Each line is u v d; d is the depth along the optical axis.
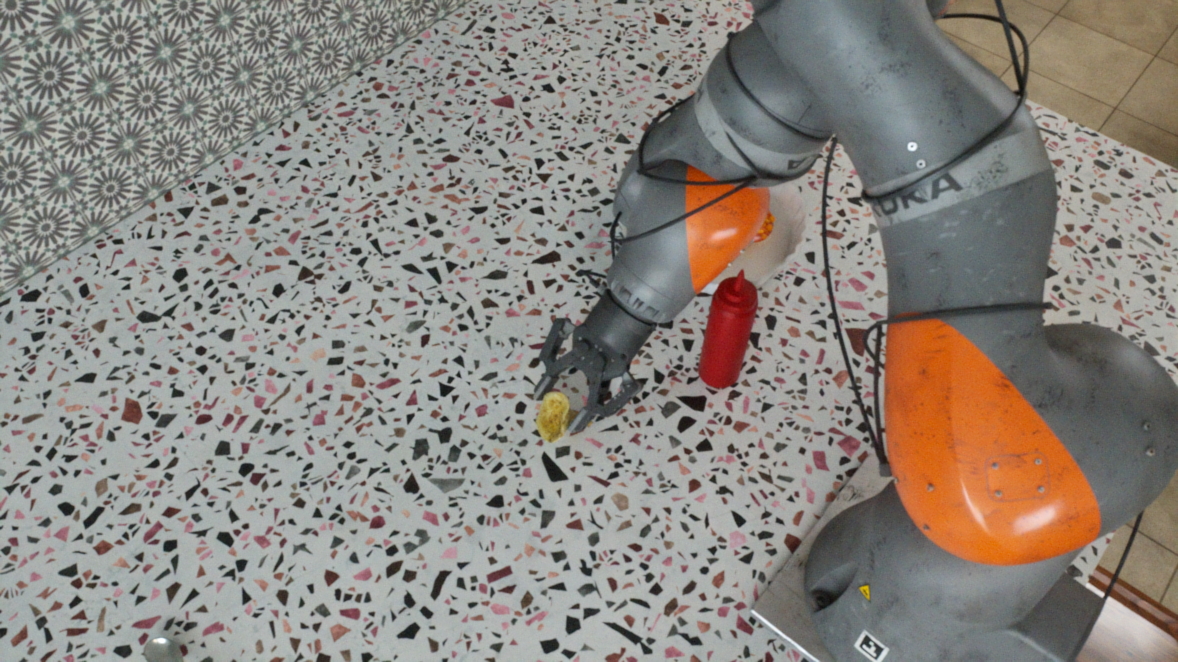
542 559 1.097
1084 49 2.826
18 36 1.129
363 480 1.151
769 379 1.253
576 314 1.308
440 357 1.260
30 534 1.100
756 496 1.152
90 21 1.187
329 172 1.456
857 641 0.987
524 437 1.191
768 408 1.226
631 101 1.572
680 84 1.600
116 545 1.094
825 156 1.506
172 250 1.356
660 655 1.036
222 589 1.067
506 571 1.087
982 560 0.730
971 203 0.702
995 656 0.930
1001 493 0.692
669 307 1.089
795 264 1.372
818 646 1.031
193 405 1.206
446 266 1.352
